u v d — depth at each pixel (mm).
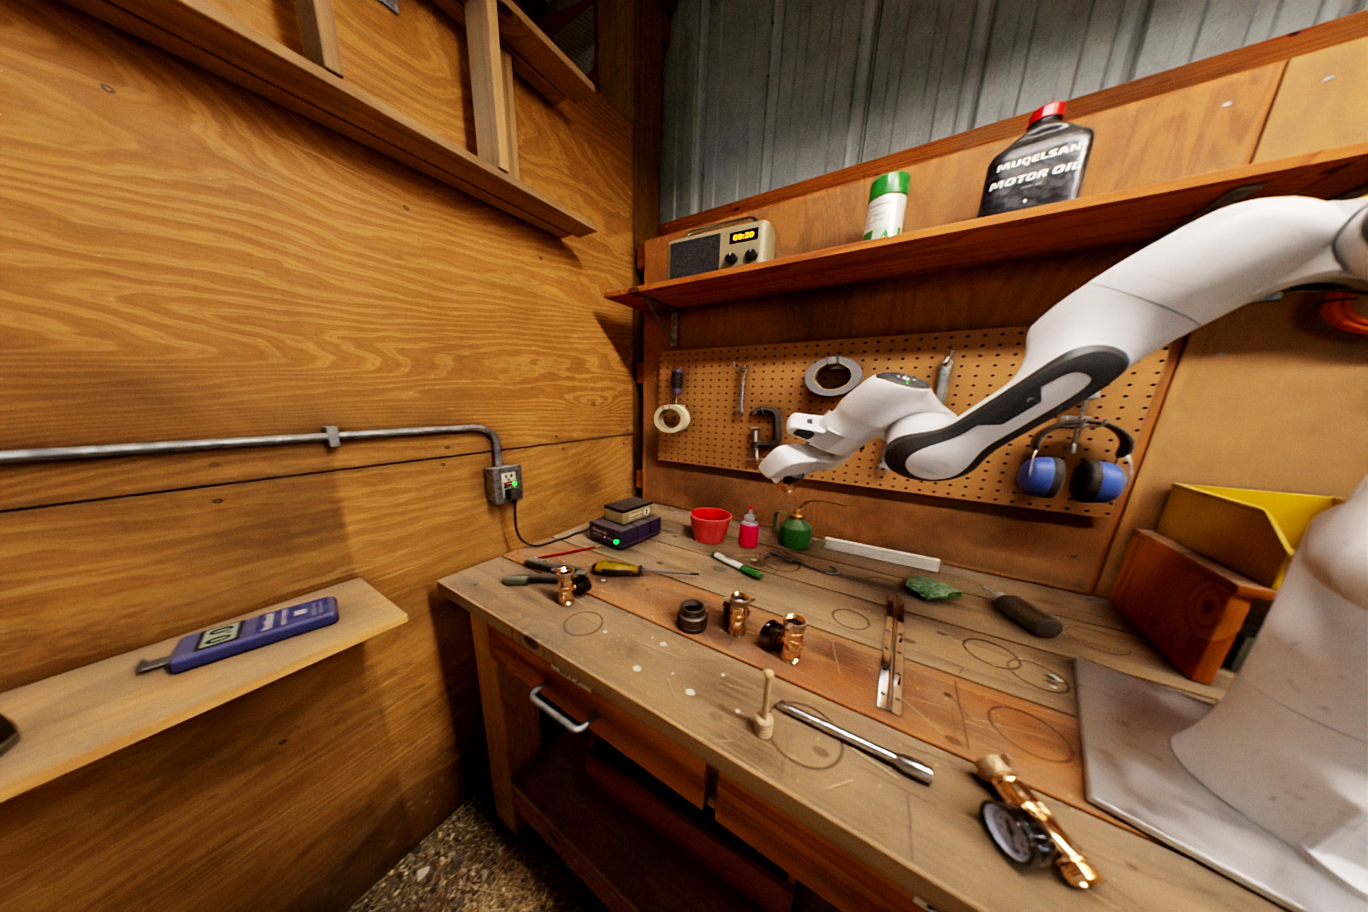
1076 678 470
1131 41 665
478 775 934
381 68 567
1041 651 533
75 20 369
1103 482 574
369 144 554
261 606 549
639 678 471
